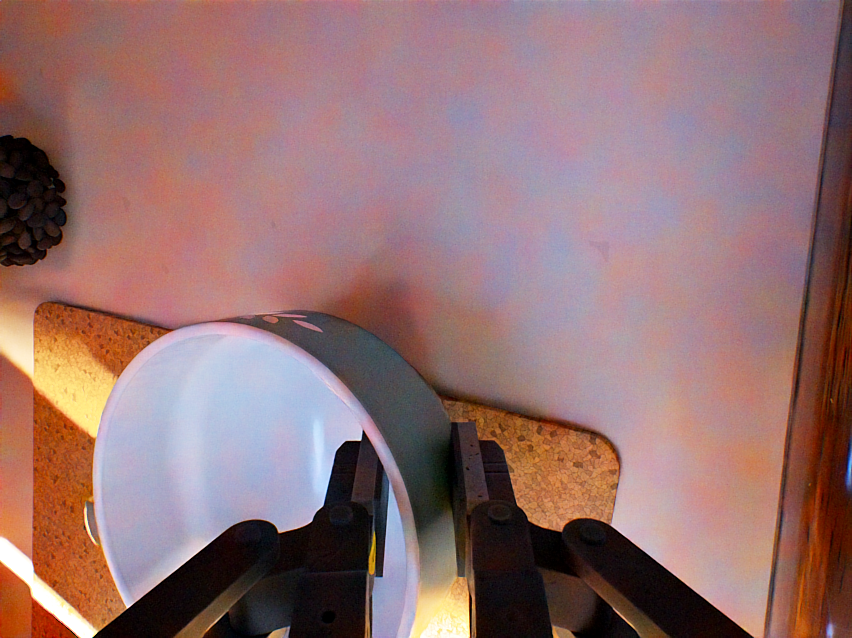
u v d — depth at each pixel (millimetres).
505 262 215
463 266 222
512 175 211
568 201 203
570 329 208
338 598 101
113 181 297
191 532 221
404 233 231
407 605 148
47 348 326
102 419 190
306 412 240
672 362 195
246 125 258
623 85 192
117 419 193
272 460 243
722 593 196
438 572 158
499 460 156
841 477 145
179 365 200
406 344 236
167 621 103
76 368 318
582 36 196
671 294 193
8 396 353
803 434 162
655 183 191
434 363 231
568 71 199
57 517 338
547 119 203
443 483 163
